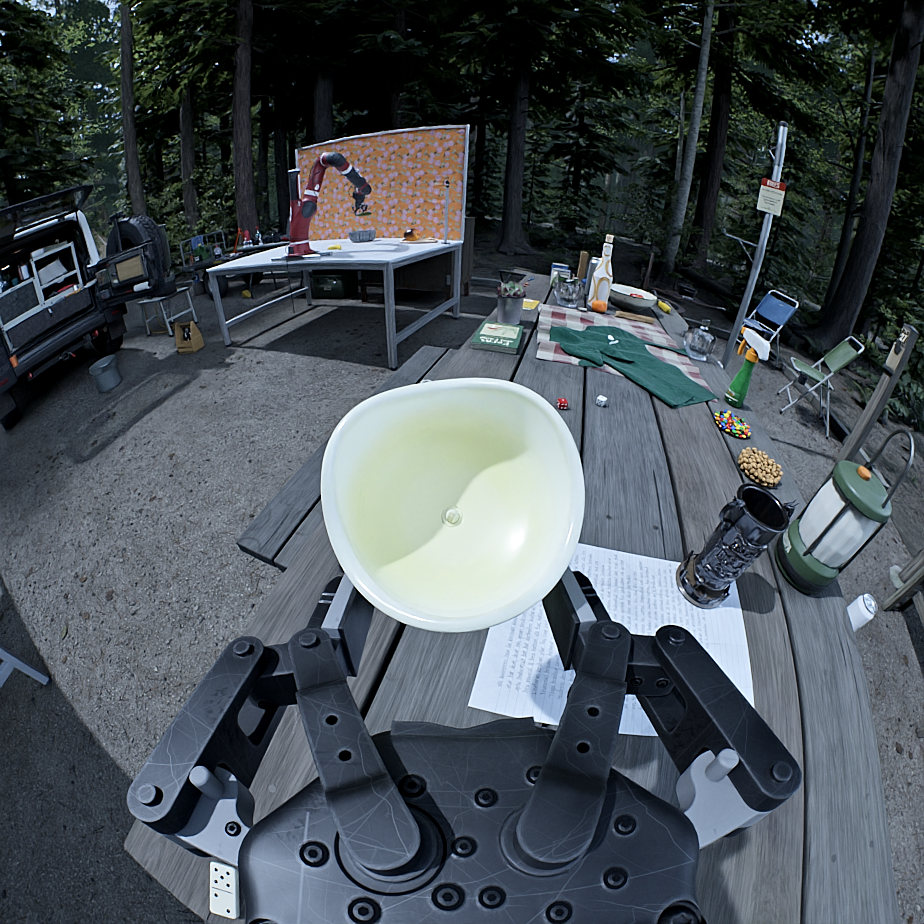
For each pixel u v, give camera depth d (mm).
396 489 124
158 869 86
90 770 407
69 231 1791
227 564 1132
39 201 952
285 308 3624
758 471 497
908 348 1103
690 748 58
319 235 3132
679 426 622
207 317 3589
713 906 89
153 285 2046
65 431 1699
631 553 394
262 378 2256
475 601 103
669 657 74
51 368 2832
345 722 56
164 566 1070
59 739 419
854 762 143
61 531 1058
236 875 109
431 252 2344
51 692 521
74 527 1098
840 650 255
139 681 710
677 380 782
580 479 100
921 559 868
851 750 155
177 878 88
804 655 264
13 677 465
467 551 118
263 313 3516
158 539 1160
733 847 129
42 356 1655
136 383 2257
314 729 53
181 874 92
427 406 119
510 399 111
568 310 1165
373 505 118
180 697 720
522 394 107
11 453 1429
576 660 93
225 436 1720
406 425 122
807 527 326
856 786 121
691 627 314
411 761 53
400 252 2129
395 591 100
